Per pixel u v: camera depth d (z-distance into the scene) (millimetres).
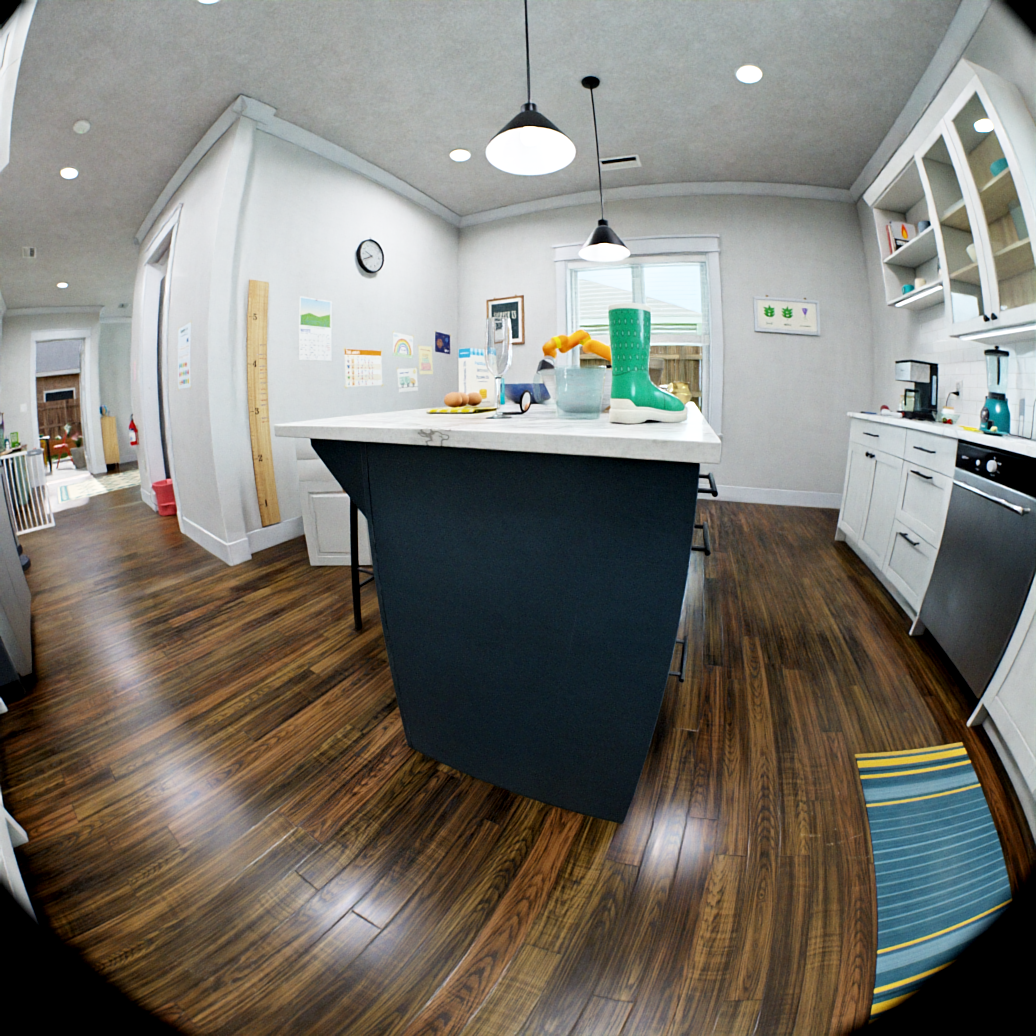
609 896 443
